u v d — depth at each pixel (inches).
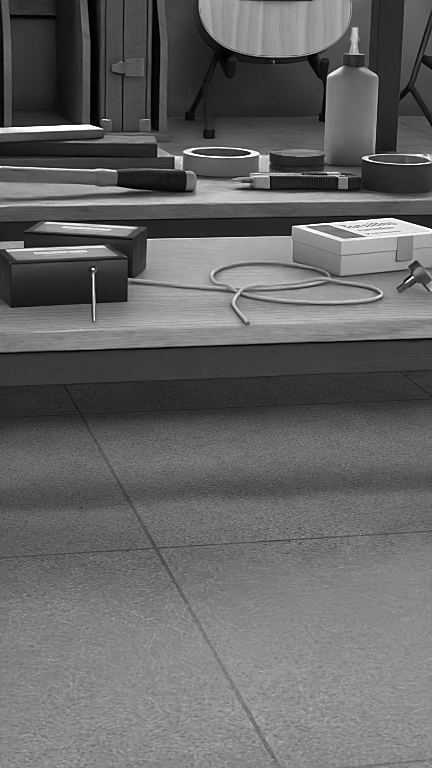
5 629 51.14
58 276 59.01
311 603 53.63
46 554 57.04
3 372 55.94
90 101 157.37
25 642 50.29
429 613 53.12
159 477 64.92
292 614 52.77
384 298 61.64
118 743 44.44
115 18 150.87
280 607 53.27
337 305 60.38
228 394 76.05
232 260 67.44
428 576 56.04
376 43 102.11
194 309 59.23
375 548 58.35
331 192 83.87
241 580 55.30
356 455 68.12
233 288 61.70
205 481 64.61
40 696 46.93
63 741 44.47
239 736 44.98
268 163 92.59
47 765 43.22
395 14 101.71
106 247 61.23
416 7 174.48
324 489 64.08
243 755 43.99
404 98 176.73
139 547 57.87
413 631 51.77
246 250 69.44
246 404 74.62
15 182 84.32
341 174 85.70
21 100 167.70
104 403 74.20
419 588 55.04
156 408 73.68
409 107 177.12
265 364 57.99
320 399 75.66
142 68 152.50
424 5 174.62
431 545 58.76
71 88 158.18
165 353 57.06
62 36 162.22
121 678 48.14
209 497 62.89
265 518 60.91
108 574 55.50
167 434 70.15
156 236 79.87
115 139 88.53
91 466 65.96
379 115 103.12
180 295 61.26
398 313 59.44
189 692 47.40
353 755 44.14
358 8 173.11
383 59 102.26
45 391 75.76
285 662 49.43
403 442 69.93
